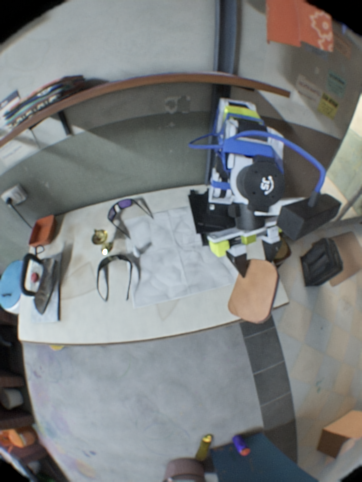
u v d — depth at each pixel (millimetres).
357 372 768
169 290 513
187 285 521
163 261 563
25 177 460
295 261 1437
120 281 527
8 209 535
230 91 378
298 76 298
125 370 1001
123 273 542
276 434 647
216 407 856
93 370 975
